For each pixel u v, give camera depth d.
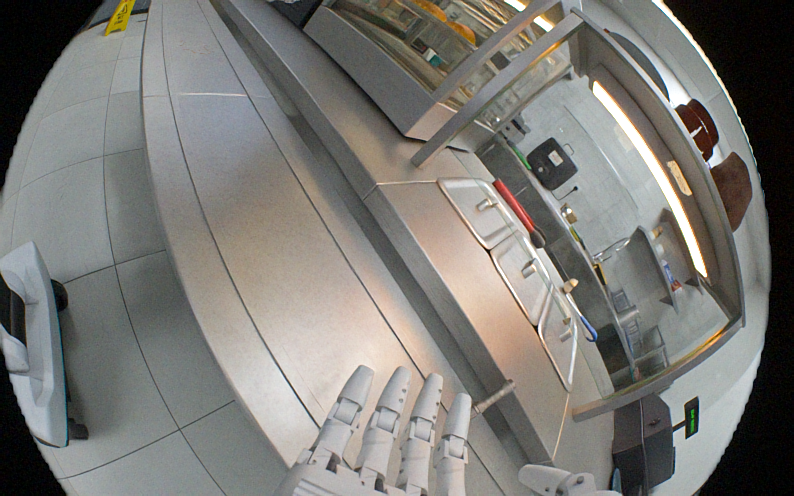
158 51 0.323
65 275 0.602
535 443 0.350
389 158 0.472
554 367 0.478
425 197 0.476
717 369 0.882
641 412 0.556
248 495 0.709
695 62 0.438
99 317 0.668
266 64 0.481
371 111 0.547
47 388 0.257
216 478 0.680
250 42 0.498
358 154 0.416
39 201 0.530
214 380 0.871
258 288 0.275
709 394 0.820
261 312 0.261
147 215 0.963
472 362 0.387
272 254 0.305
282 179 0.371
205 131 0.323
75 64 0.671
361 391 0.136
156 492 0.507
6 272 0.147
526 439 0.359
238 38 0.540
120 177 0.919
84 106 0.802
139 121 1.087
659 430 0.435
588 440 0.450
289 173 0.386
